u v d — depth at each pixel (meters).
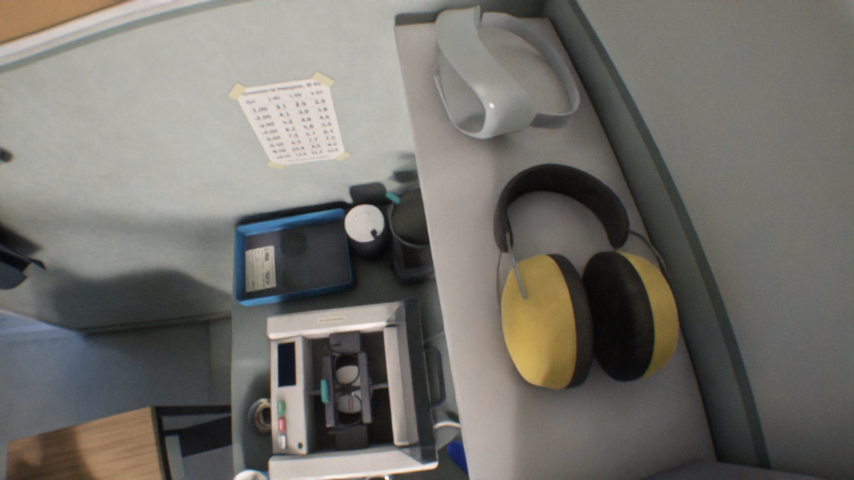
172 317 1.600
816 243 0.171
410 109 0.389
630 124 0.340
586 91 0.408
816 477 0.155
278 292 0.830
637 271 0.241
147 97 0.496
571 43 0.420
